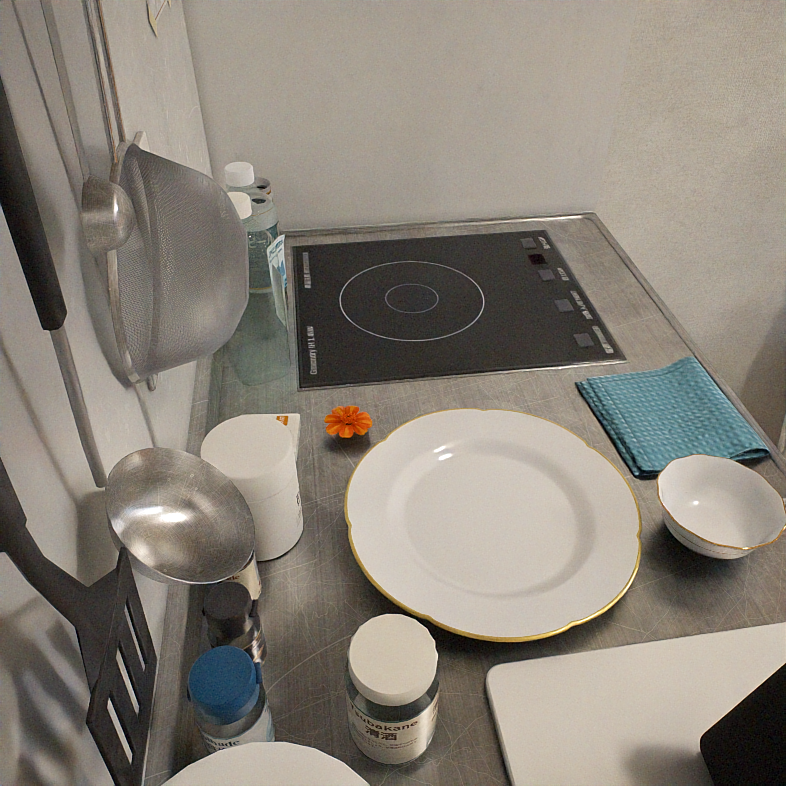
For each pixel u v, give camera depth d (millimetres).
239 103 952
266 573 610
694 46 988
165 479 394
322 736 505
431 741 502
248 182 762
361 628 454
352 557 623
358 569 613
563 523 642
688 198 1146
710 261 1234
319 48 920
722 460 645
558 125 1031
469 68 961
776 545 632
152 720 459
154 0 678
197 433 664
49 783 297
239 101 950
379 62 941
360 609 583
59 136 375
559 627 544
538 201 1107
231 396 788
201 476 402
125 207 345
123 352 423
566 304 917
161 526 390
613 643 560
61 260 366
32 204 252
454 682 535
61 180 376
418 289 949
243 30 894
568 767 478
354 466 706
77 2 433
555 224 1100
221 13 879
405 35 923
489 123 1015
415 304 922
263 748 278
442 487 675
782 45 1003
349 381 802
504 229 1087
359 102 972
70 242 382
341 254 1021
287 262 1011
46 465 323
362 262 1004
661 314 911
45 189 352
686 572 610
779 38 996
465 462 700
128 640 295
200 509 402
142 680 318
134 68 572
